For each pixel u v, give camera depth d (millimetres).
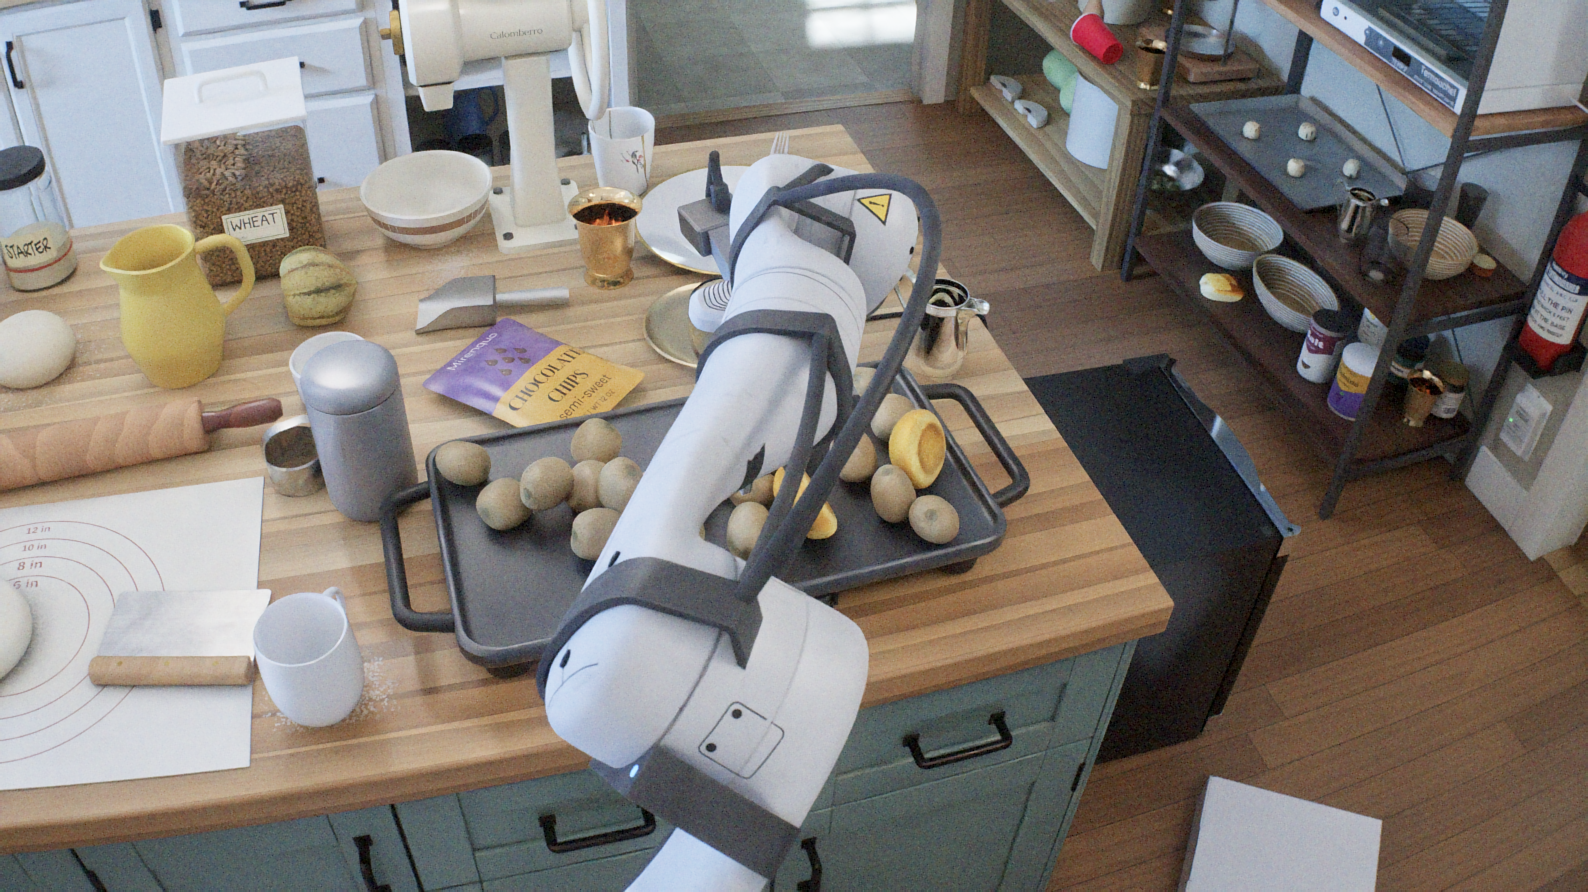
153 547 1186
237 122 1429
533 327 1487
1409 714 2068
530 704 1057
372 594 1152
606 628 436
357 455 1168
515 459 1222
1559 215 2158
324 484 1265
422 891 1155
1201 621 1830
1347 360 2469
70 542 1185
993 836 1368
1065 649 1139
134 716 1023
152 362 1345
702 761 436
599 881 1194
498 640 1042
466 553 1121
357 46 2742
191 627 1101
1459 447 2489
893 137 3752
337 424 1144
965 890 1434
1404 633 2221
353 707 1022
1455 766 1968
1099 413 1979
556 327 1487
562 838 1134
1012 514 1246
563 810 1114
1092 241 3310
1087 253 3263
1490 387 2410
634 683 428
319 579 1165
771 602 458
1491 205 2383
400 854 1086
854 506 1175
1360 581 2334
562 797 1093
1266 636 2232
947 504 1117
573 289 1550
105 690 1043
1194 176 3267
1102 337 2972
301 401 1373
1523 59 1945
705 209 908
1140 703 1927
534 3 1473
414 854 1091
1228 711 2098
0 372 1349
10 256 1495
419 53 1434
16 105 2584
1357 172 2600
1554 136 2020
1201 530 1770
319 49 2720
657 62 4151
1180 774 1997
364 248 1619
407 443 1211
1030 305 3073
